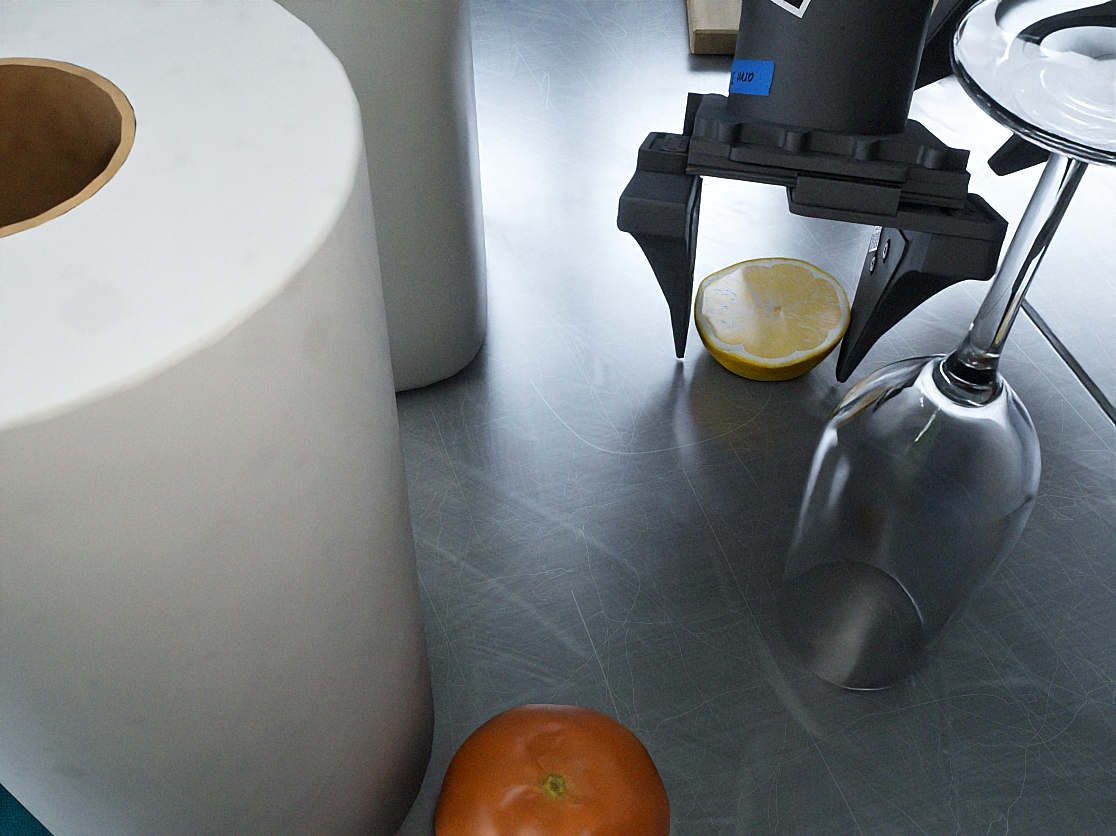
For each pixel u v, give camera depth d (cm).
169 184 15.8
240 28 18.4
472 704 34.5
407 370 41.1
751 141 31.9
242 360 14.7
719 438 41.1
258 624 19.0
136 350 13.8
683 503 39.3
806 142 31.5
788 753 33.5
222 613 18.1
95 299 14.3
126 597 16.5
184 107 17.0
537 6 59.7
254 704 20.8
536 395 42.5
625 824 27.5
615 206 49.4
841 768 33.2
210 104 17.1
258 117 16.9
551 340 44.3
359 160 16.5
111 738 19.7
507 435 41.2
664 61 56.5
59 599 15.9
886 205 30.5
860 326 38.7
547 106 54.1
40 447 13.5
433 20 30.9
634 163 51.3
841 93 31.6
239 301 14.4
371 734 26.1
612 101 54.3
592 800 27.6
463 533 38.5
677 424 41.6
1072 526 38.7
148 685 18.6
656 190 33.1
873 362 43.5
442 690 34.8
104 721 19.2
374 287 18.4
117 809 22.5
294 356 15.7
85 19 18.4
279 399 15.9
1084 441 41.0
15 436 13.2
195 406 14.5
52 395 13.2
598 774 28.1
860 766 33.3
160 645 17.8
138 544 15.7
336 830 27.8
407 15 30.2
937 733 33.9
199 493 15.7
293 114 17.0
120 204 15.5
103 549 15.4
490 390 42.6
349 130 16.8
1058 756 33.5
